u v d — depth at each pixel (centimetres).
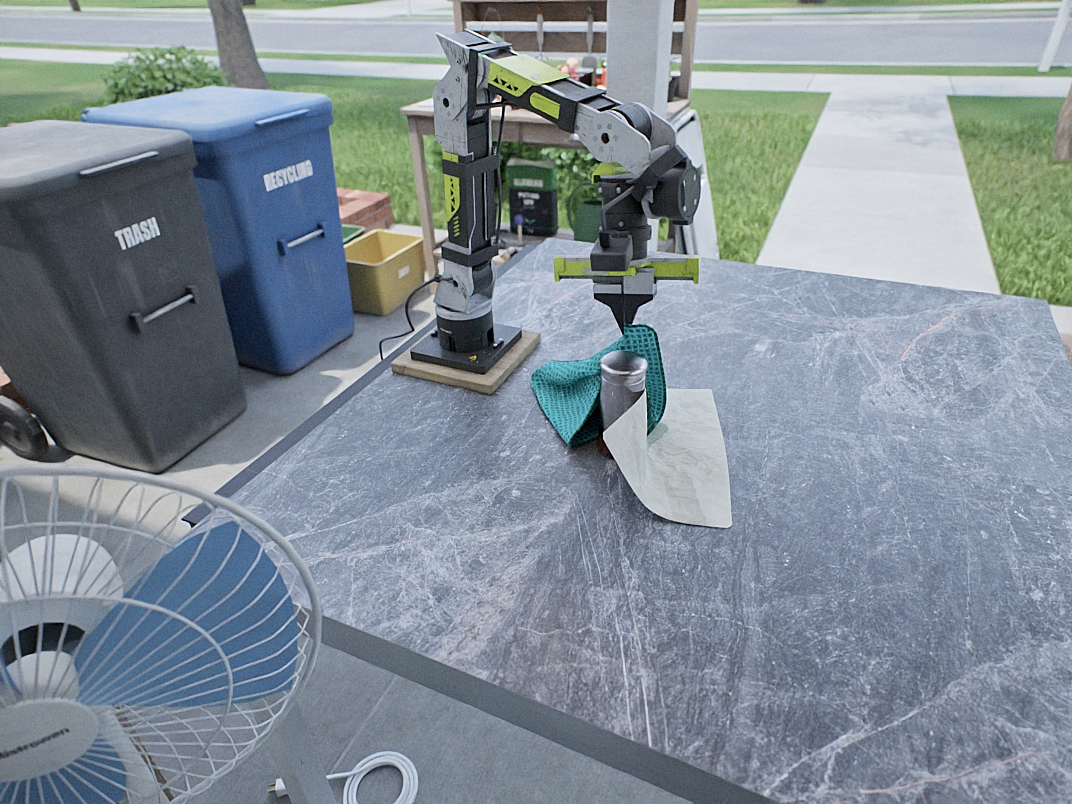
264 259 254.9
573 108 78.3
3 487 44.0
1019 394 101.2
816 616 69.1
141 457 226.3
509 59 83.9
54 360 210.2
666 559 76.0
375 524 82.2
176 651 52.2
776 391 104.0
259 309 264.3
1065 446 90.7
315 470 91.3
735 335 119.4
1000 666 63.9
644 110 79.5
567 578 74.1
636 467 82.0
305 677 64.6
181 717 157.8
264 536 81.1
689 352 114.8
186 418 236.0
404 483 88.5
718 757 57.4
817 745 58.1
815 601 70.6
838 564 74.7
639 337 89.2
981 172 490.4
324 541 80.1
